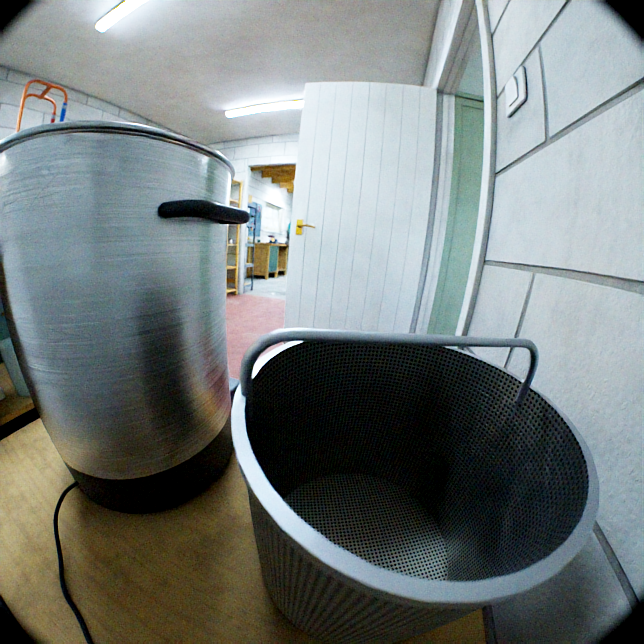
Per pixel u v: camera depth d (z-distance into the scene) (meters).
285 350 0.226
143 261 0.187
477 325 0.522
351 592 0.065
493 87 0.376
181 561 0.201
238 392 0.150
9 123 0.783
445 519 0.253
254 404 0.180
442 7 0.648
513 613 0.126
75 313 0.156
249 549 0.239
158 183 0.176
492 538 0.153
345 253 1.426
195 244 0.235
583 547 0.102
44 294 0.138
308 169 1.324
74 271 0.147
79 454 0.190
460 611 0.055
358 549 0.237
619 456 0.110
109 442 0.198
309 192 1.366
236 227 3.597
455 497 0.247
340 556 0.061
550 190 0.258
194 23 0.905
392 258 1.373
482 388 0.234
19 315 0.136
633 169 0.107
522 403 0.183
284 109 2.301
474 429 0.239
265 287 4.731
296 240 1.466
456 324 1.617
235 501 0.309
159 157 0.167
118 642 0.082
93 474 0.201
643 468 0.081
